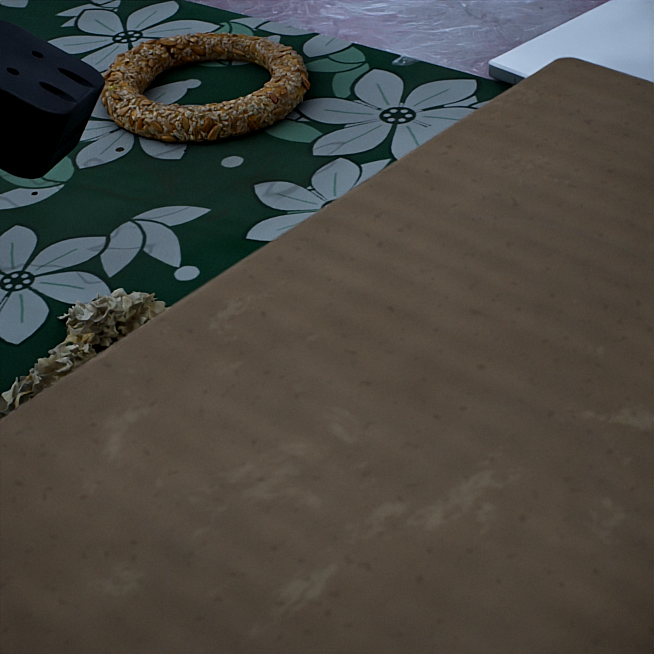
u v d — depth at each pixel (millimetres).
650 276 250
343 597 194
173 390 233
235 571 199
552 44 802
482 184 278
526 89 310
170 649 188
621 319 240
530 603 191
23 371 604
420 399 227
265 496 211
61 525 209
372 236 266
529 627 187
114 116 769
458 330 241
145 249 673
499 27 852
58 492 215
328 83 800
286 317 247
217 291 255
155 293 644
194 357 240
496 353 235
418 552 200
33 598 197
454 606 191
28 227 697
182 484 214
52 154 434
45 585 199
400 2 890
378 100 780
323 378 233
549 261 256
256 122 755
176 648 188
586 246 259
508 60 788
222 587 197
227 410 228
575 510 205
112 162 744
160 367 238
